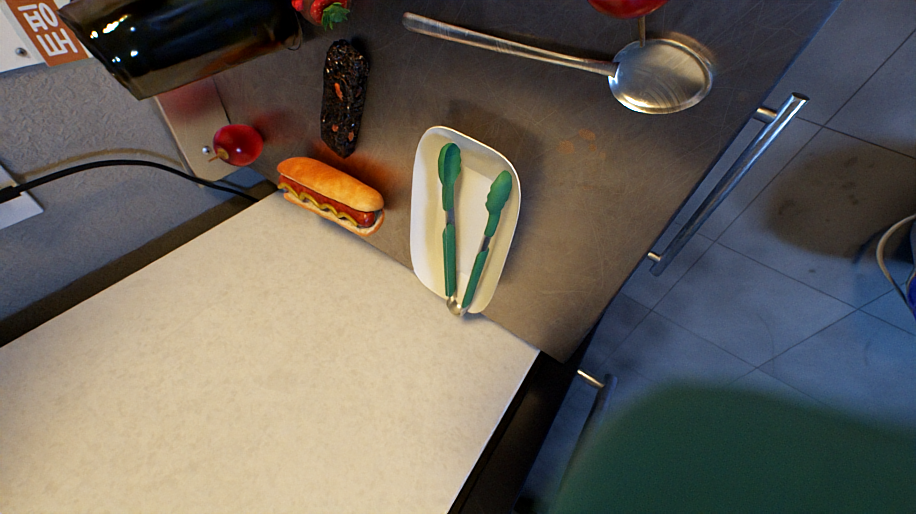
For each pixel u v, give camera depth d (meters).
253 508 0.365
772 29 0.189
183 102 0.480
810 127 0.906
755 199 1.060
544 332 0.437
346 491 0.384
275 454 0.396
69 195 0.450
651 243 0.295
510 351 0.512
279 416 0.419
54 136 0.414
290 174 0.450
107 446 0.381
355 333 0.496
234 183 0.625
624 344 1.689
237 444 0.397
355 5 0.311
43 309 0.487
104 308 0.470
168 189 0.540
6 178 0.393
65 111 0.412
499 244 0.366
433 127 0.310
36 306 0.479
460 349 0.503
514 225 0.329
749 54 0.198
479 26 0.266
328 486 0.384
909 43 0.754
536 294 0.405
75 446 0.378
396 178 0.416
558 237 0.342
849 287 1.067
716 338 1.406
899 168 0.869
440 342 0.506
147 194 0.520
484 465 0.420
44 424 0.386
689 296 1.362
